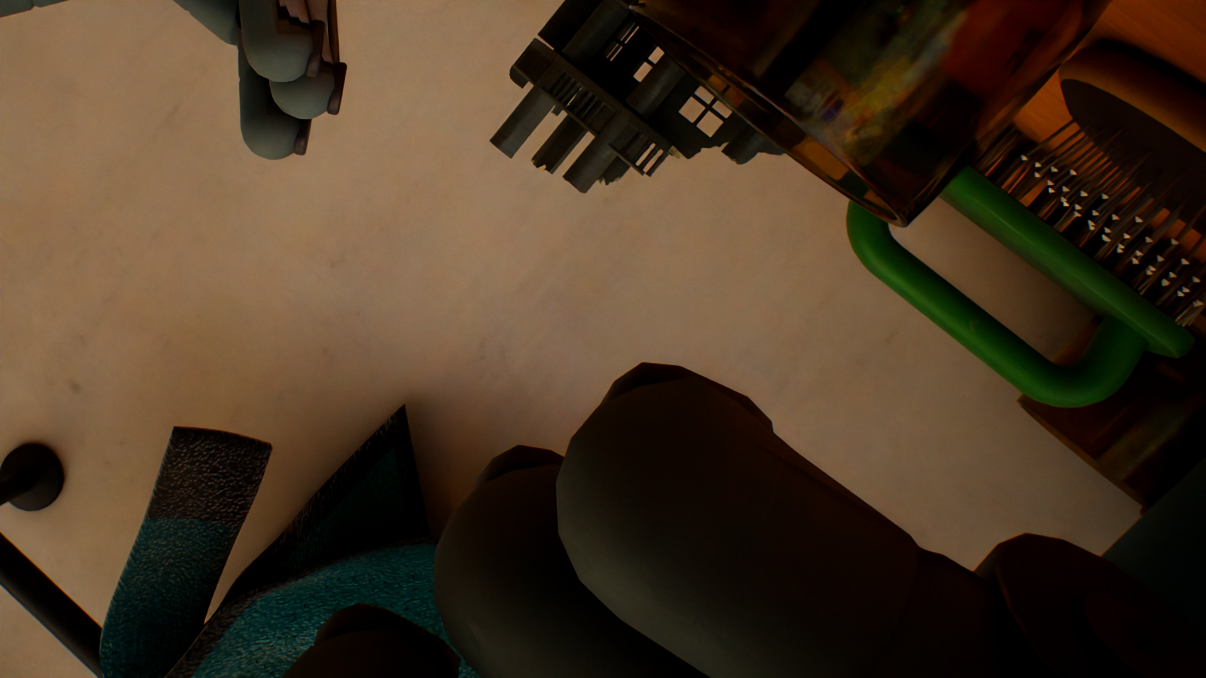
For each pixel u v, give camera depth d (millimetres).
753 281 694
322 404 737
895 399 683
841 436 688
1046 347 670
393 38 727
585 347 711
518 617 73
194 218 749
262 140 242
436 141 724
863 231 533
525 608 73
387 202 729
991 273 674
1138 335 502
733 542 60
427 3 723
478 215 720
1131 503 664
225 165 745
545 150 359
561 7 372
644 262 704
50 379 766
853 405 687
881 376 684
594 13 344
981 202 506
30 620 770
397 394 729
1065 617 61
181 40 749
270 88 235
